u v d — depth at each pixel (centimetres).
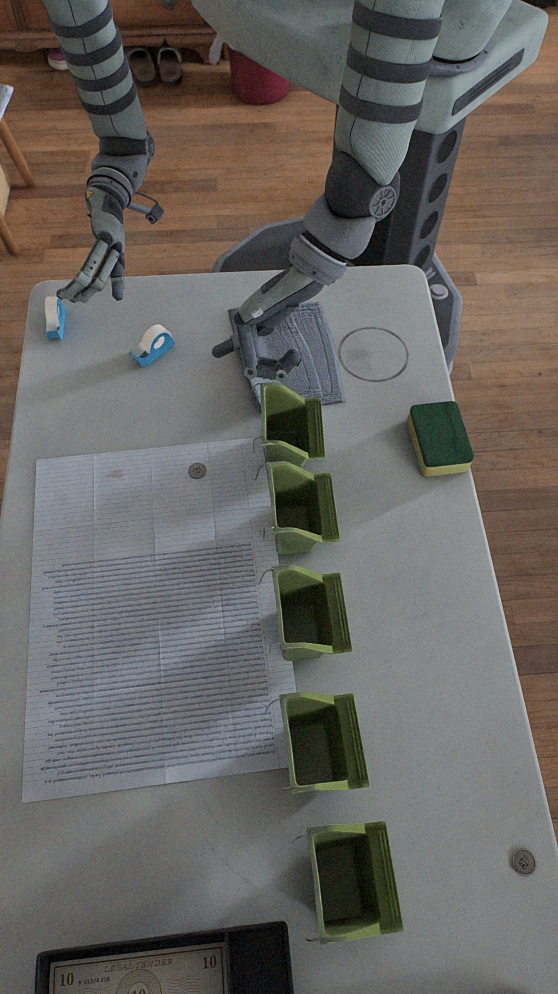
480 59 103.0
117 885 71.6
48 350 104.4
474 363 198.9
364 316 108.4
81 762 77.1
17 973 68.0
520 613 163.9
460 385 195.2
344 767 72.8
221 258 180.6
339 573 81.9
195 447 96.6
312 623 84.7
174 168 236.8
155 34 256.1
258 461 95.7
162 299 109.5
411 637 84.4
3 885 71.5
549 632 161.9
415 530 91.1
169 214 226.1
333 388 101.4
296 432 97.7
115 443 96.8
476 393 193.9
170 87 258.2
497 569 169.1
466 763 77.7
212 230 222.9
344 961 68.8
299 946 69.3
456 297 175.3
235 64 243.8
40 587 86.7
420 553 89.6
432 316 108.6
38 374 102.3
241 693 80.9
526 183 235.6
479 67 103.6
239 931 66.5
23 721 79.1
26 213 225.5
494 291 212.1
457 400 192.7
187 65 264.9
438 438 94.1
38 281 211.6
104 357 103.9
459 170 238.3
